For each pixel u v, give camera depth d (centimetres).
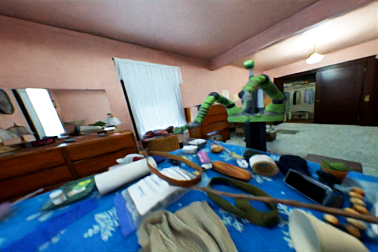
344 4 124.4
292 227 32.4
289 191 46.9
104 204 49.6
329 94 324.9
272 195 45.6
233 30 176.3
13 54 121.8
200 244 30.9
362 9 158.4
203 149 102.7
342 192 43.9
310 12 143.5
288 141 235.4
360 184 46.9
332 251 22.7
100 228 39.1
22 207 52.7
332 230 25.8
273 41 178.6
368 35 234.3
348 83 295.6
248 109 63.3
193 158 86.7
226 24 161.7
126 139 146.7
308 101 407.6
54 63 138.9
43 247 34.9
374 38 250.5
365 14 169.3
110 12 125.3
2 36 117.3
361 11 162.2
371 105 269.5
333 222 32.3
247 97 64.5
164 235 32.5
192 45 207.2
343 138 223.1
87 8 118.2
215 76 302.0
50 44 136.0
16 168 97.5
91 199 53.1
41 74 133.7
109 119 154.3
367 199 40.1
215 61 269.7
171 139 198.8
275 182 52.9
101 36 161.2
